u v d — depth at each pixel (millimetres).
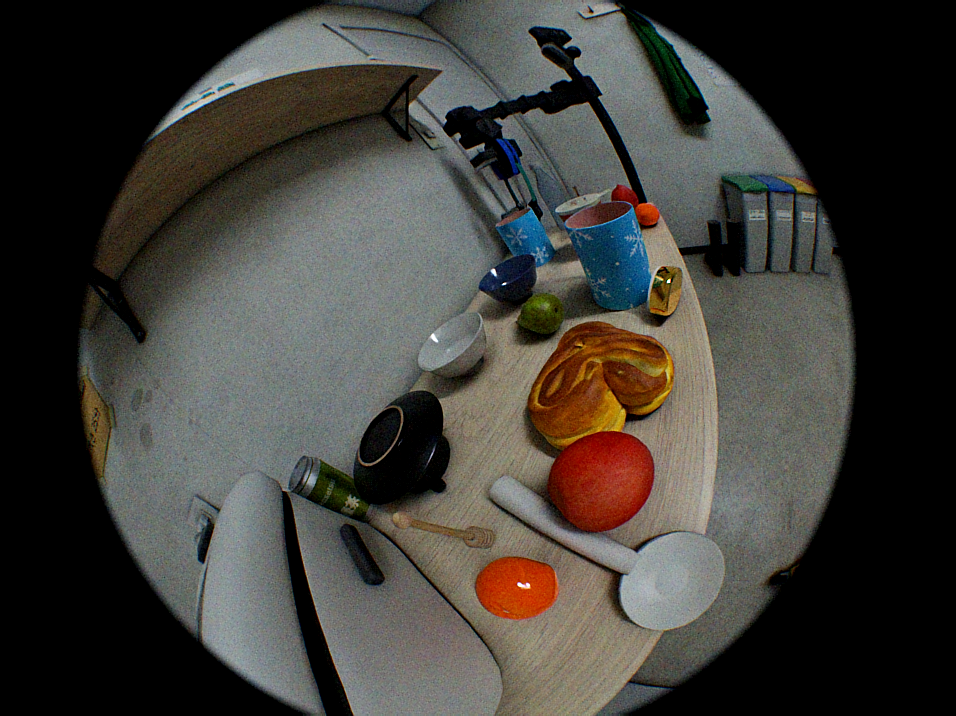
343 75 145
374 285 399
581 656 54
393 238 420
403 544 213
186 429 160
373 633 58
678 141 511
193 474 154
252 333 252
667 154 627
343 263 354
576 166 1040
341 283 355
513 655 76
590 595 93
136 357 90
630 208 195
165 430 128
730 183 404
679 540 77
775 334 391
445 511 222
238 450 224
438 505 233
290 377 298
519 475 208
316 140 265
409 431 235
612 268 225
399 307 437
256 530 75
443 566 172
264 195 228
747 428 385
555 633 80
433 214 487
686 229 908
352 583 92
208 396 196
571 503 110
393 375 429
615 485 98
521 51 461
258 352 260
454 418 321
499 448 244
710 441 109
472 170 582
